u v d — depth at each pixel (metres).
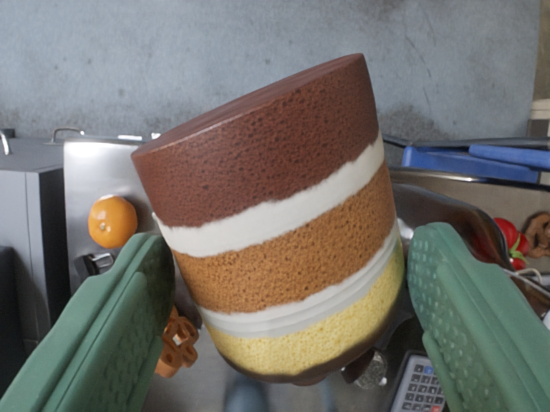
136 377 0.086
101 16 1.037
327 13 1.094
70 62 1.055
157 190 0.088
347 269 0.089
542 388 0.052
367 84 0.091
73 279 0.435
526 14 1.140
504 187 0.460
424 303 0.102
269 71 1.116
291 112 0.074
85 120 1.096
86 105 1.087
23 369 0.061
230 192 0.078
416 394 0.499
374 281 0.096
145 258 0.097
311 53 1.115
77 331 0.070
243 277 0.087
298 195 0.080
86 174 0.411
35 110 1.074
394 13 1.109
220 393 0.486
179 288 0.450
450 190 0.454
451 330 0.082
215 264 0.088
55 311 0.493
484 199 0.461
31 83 1.055
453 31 1.135
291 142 0.076
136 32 1.057
